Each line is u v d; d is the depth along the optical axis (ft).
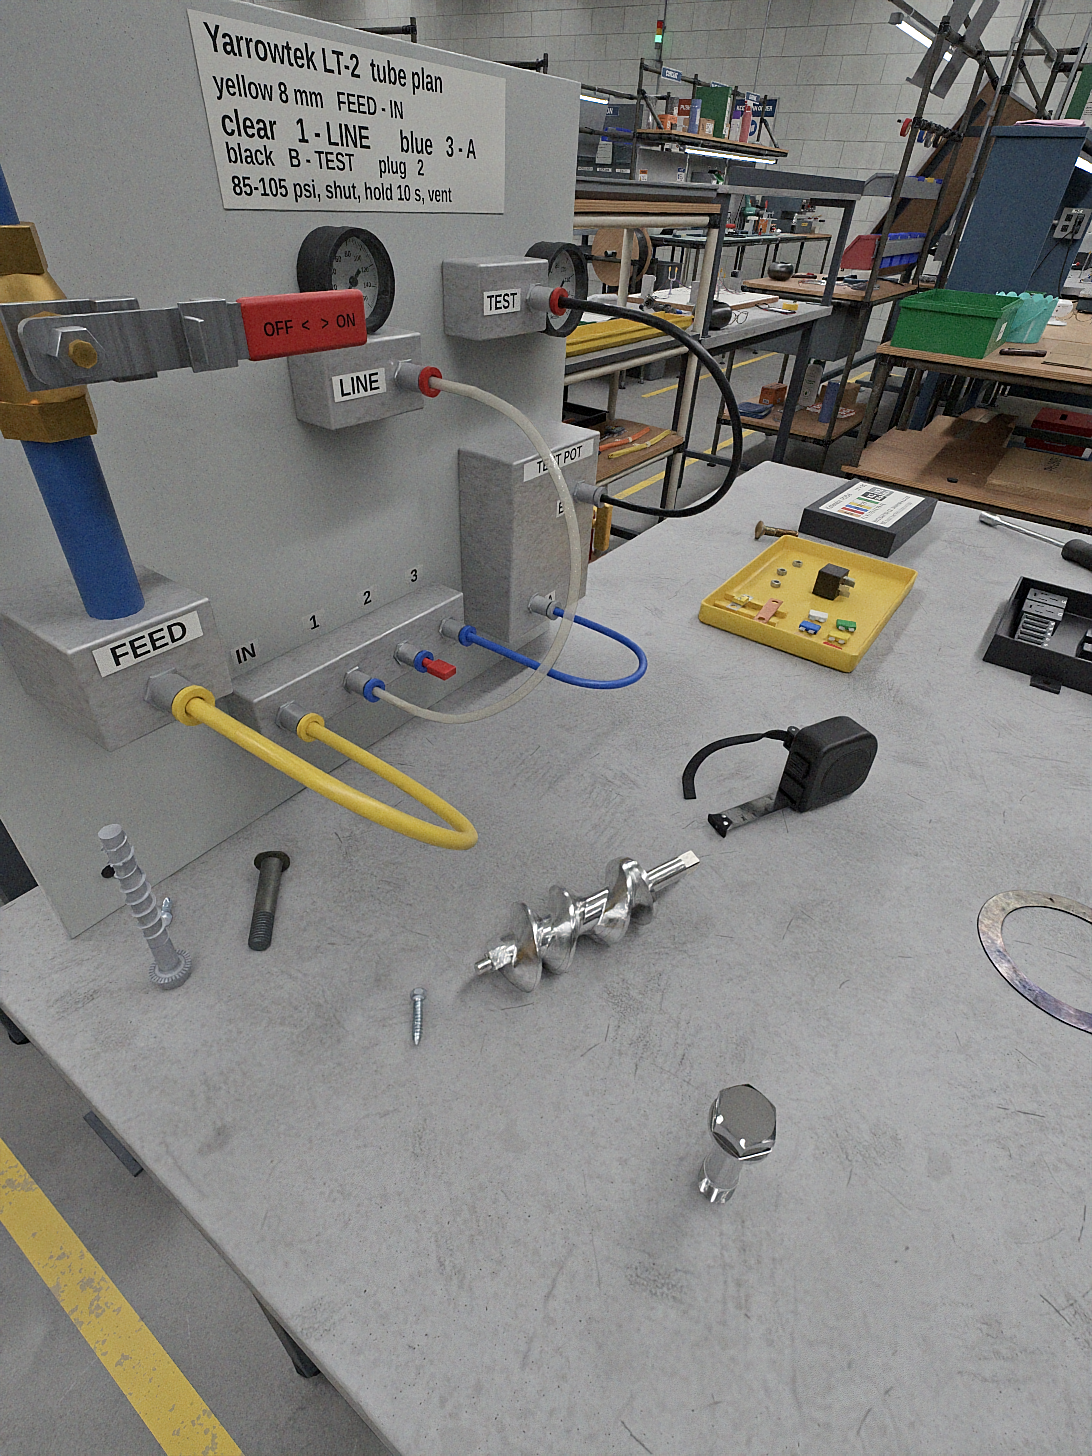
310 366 1.199
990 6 9.933
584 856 1.550
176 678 0.999
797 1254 0.991
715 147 19.763
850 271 12.303
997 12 20.236
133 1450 2.778
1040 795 1.797
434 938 1.363
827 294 9.533
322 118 1.122
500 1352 0.893
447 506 1.699
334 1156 1.056
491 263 1.393
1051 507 7.148
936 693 2.147
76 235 0.928
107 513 0.899
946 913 1.481
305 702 1.431
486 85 1.343
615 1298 0.941
